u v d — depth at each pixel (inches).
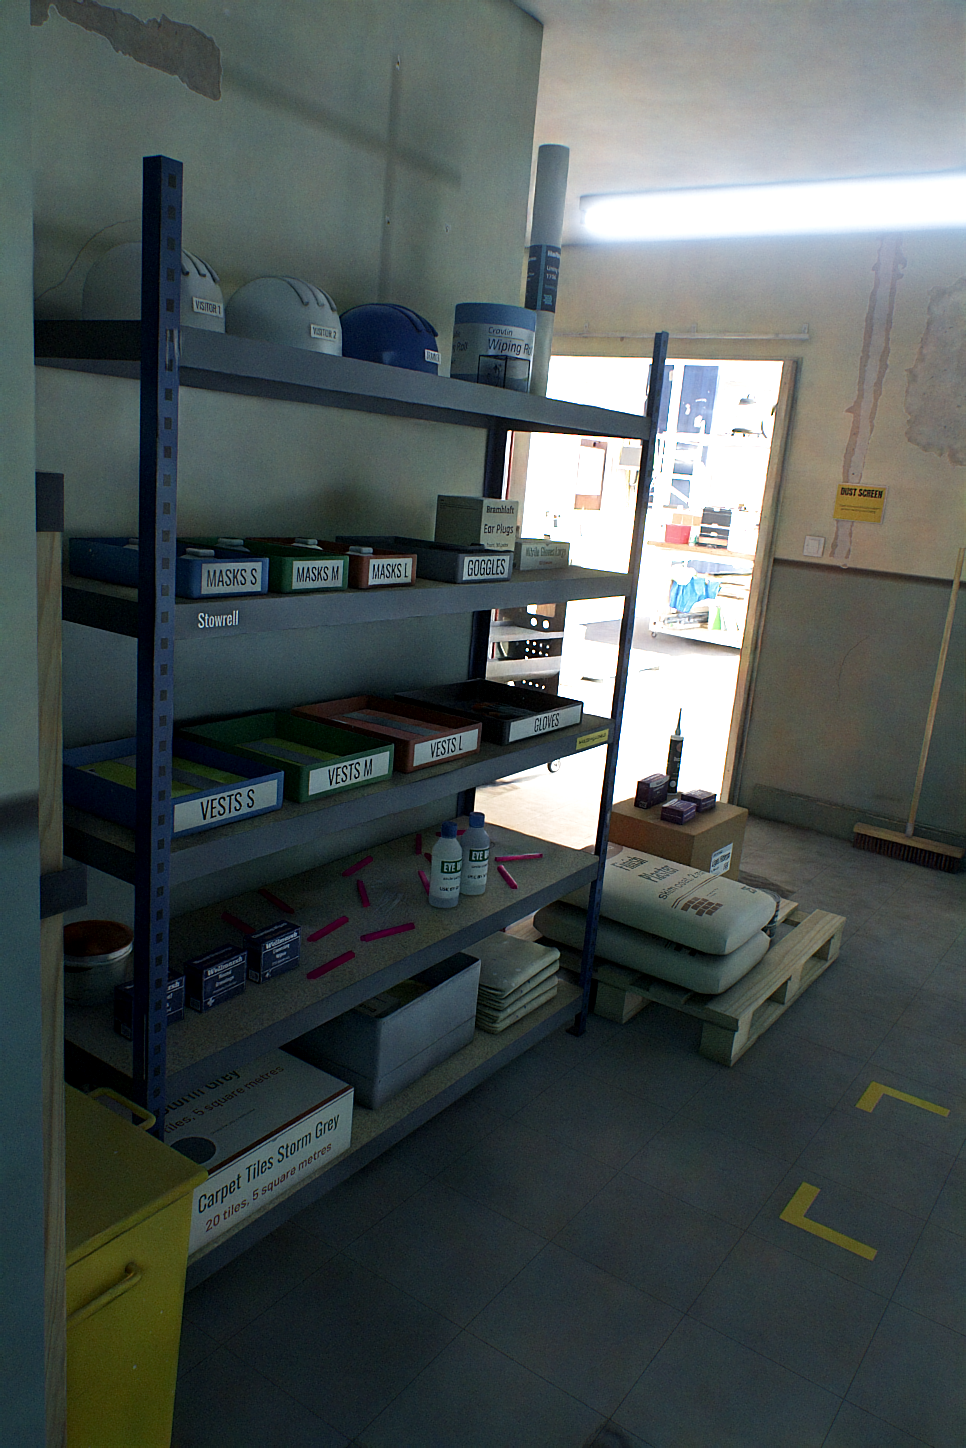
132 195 74.53
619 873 125.53
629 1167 96.87
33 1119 37.40
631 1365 75.24
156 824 63.23
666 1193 93.78
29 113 30.19
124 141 73.22
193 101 76.94
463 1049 104.11
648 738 259.00
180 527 83.65
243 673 92.24
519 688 111.62
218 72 78.13
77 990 75.28
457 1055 102.96
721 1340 78.17
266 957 81.04
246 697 93.10
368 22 88.80
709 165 149.51
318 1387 71.19
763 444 514.63
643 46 110.60
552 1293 81.18
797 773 199.91
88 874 83.23
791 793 200.69
